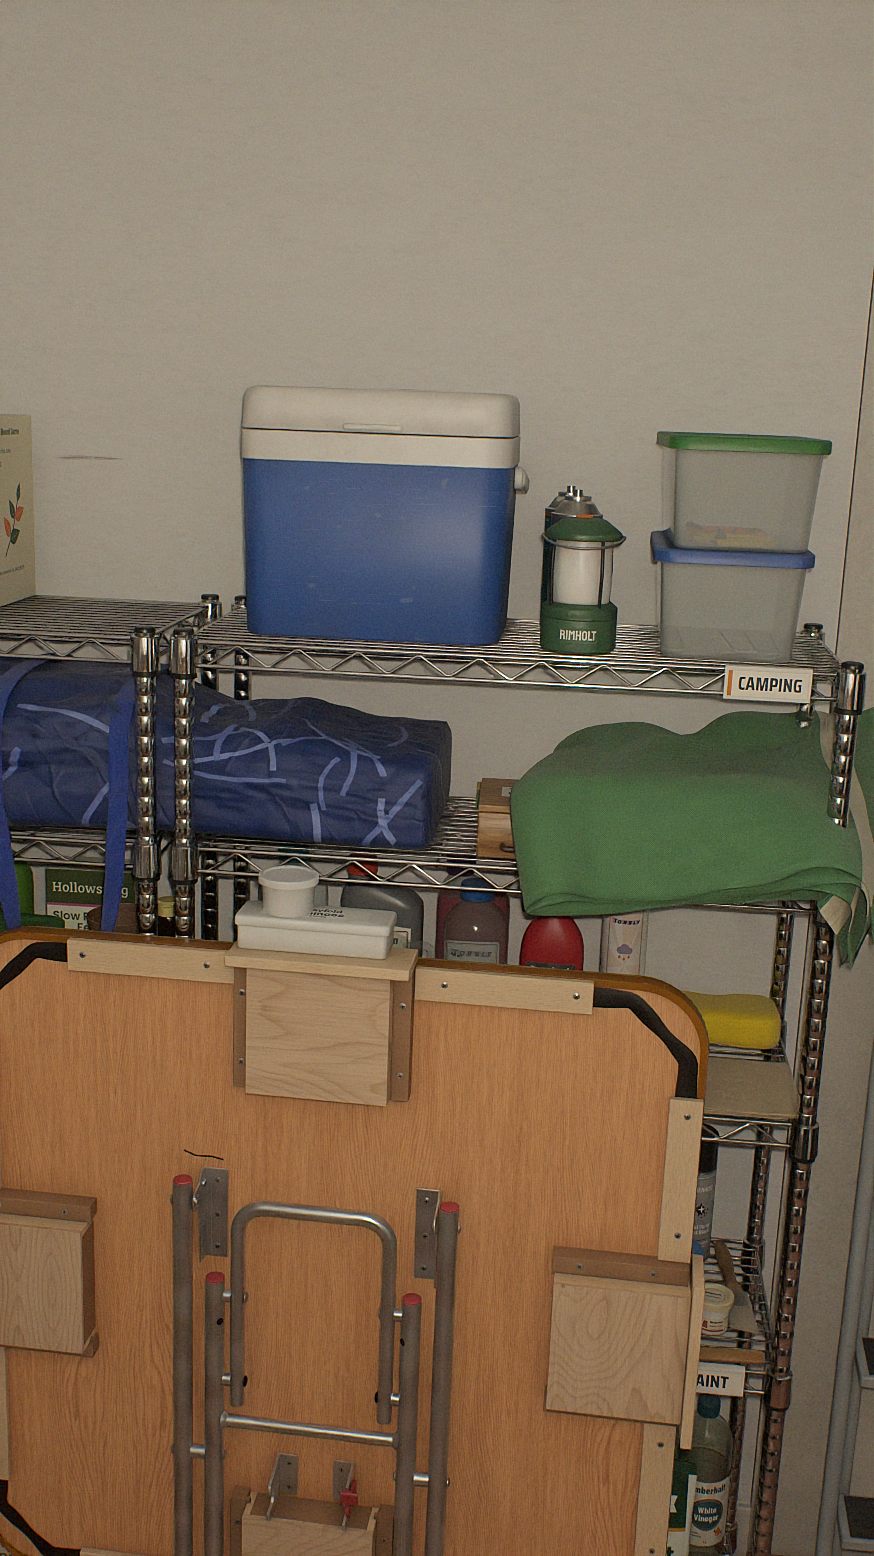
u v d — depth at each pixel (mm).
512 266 2066
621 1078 1845
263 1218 1955
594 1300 1860
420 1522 2027
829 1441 2250
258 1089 1857
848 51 1962
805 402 2069
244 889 2246
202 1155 1946
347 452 1818
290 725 1924
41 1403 2066
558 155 2027
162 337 2137
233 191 2081
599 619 1814
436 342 2100
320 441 1818
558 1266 1885
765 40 1969
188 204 2091
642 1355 1868
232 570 2205
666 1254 1876
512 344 2090
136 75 2058
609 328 2072
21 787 1907
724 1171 2348
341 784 1874
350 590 1862
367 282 2091
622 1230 1890
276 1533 2000
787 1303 1954
